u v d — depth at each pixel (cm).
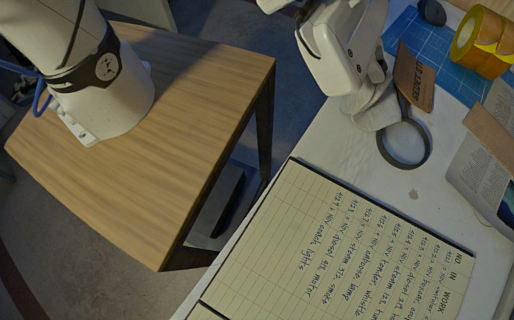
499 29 28.3
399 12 46.8
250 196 92.1
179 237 30.6
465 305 22.4
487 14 28.9
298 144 33.3
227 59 42.2
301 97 129.3
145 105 37.1
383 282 24.0
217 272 26.2
